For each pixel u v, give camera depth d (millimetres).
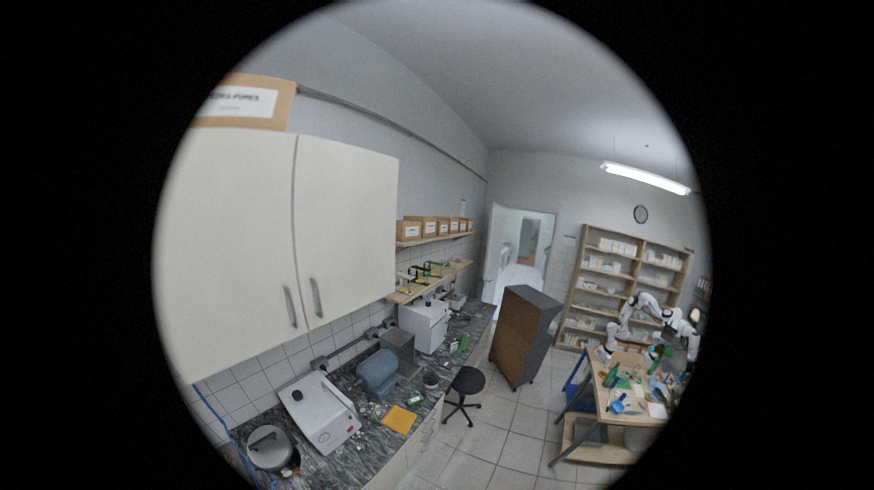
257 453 297
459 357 1312
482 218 3022
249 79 179
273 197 360
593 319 2226
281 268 421
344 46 507
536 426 1335
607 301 2181
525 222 8750
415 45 678
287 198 396
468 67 882
